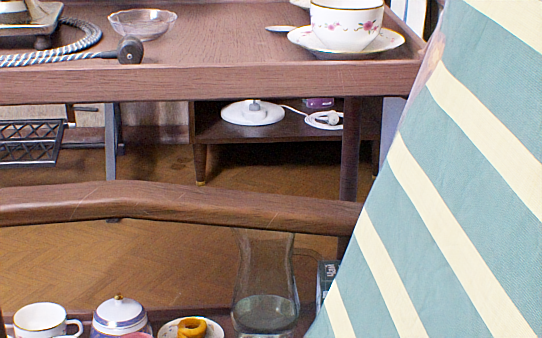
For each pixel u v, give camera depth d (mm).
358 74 992
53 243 2115
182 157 2627
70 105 2218
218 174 2513
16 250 2080
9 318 1548
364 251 855
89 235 2157
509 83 644
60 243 2116
